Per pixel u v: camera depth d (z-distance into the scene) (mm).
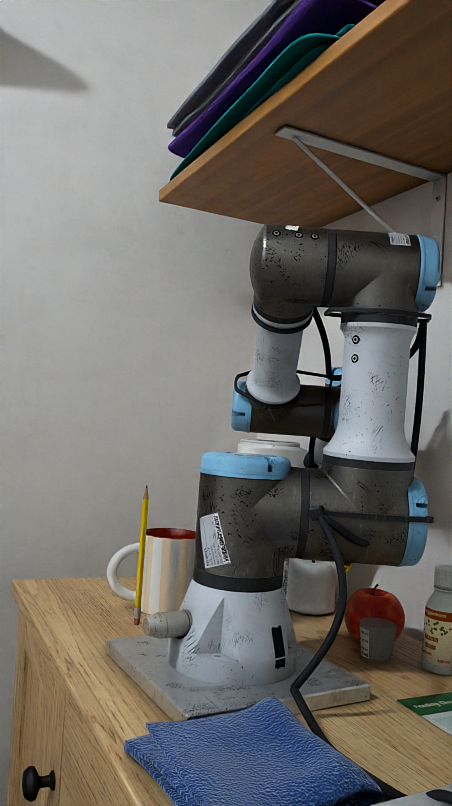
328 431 788
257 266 623
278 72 695
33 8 1104
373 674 686
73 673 630
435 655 696
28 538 1104
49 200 1118
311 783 429
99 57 1153
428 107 689
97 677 626
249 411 779
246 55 823
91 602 879
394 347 621
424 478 860
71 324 1135
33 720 849
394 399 624
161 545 843
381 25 555
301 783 430
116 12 1166
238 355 1271
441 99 670
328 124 748
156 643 689
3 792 1085
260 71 775
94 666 653
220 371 1255
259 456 639
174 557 842
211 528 624
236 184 961
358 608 778
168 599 840
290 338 694
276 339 694
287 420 781
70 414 1134
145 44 1189
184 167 981
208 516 628
